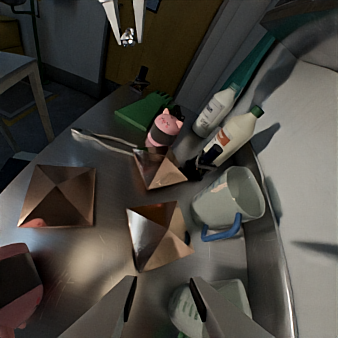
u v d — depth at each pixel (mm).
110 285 182
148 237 219
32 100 1287
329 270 160
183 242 237
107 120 386
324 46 201
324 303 142
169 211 264
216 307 52
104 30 1129
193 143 500
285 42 337
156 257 208
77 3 941
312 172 258
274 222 288
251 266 287
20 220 158
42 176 196
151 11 1005
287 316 168
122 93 504
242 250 321
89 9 984
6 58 359
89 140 321
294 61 401
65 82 1637
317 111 283
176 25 1074
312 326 138
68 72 1522
